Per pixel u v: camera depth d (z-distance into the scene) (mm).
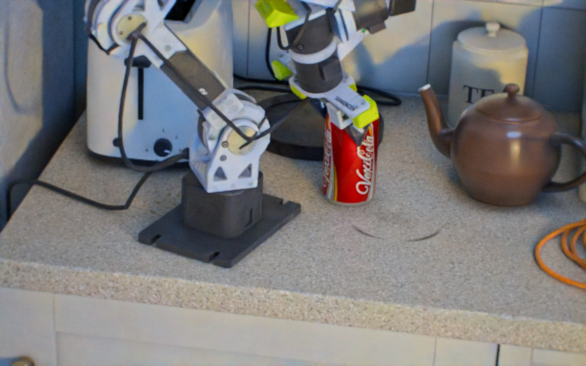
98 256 1962
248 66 2462
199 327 1990
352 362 1978
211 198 1983
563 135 2079
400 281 1937
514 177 2075
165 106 2134
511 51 2268
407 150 2266
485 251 2012
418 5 2381
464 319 1884
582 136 2189
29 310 2017
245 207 1999
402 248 2011
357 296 1902
